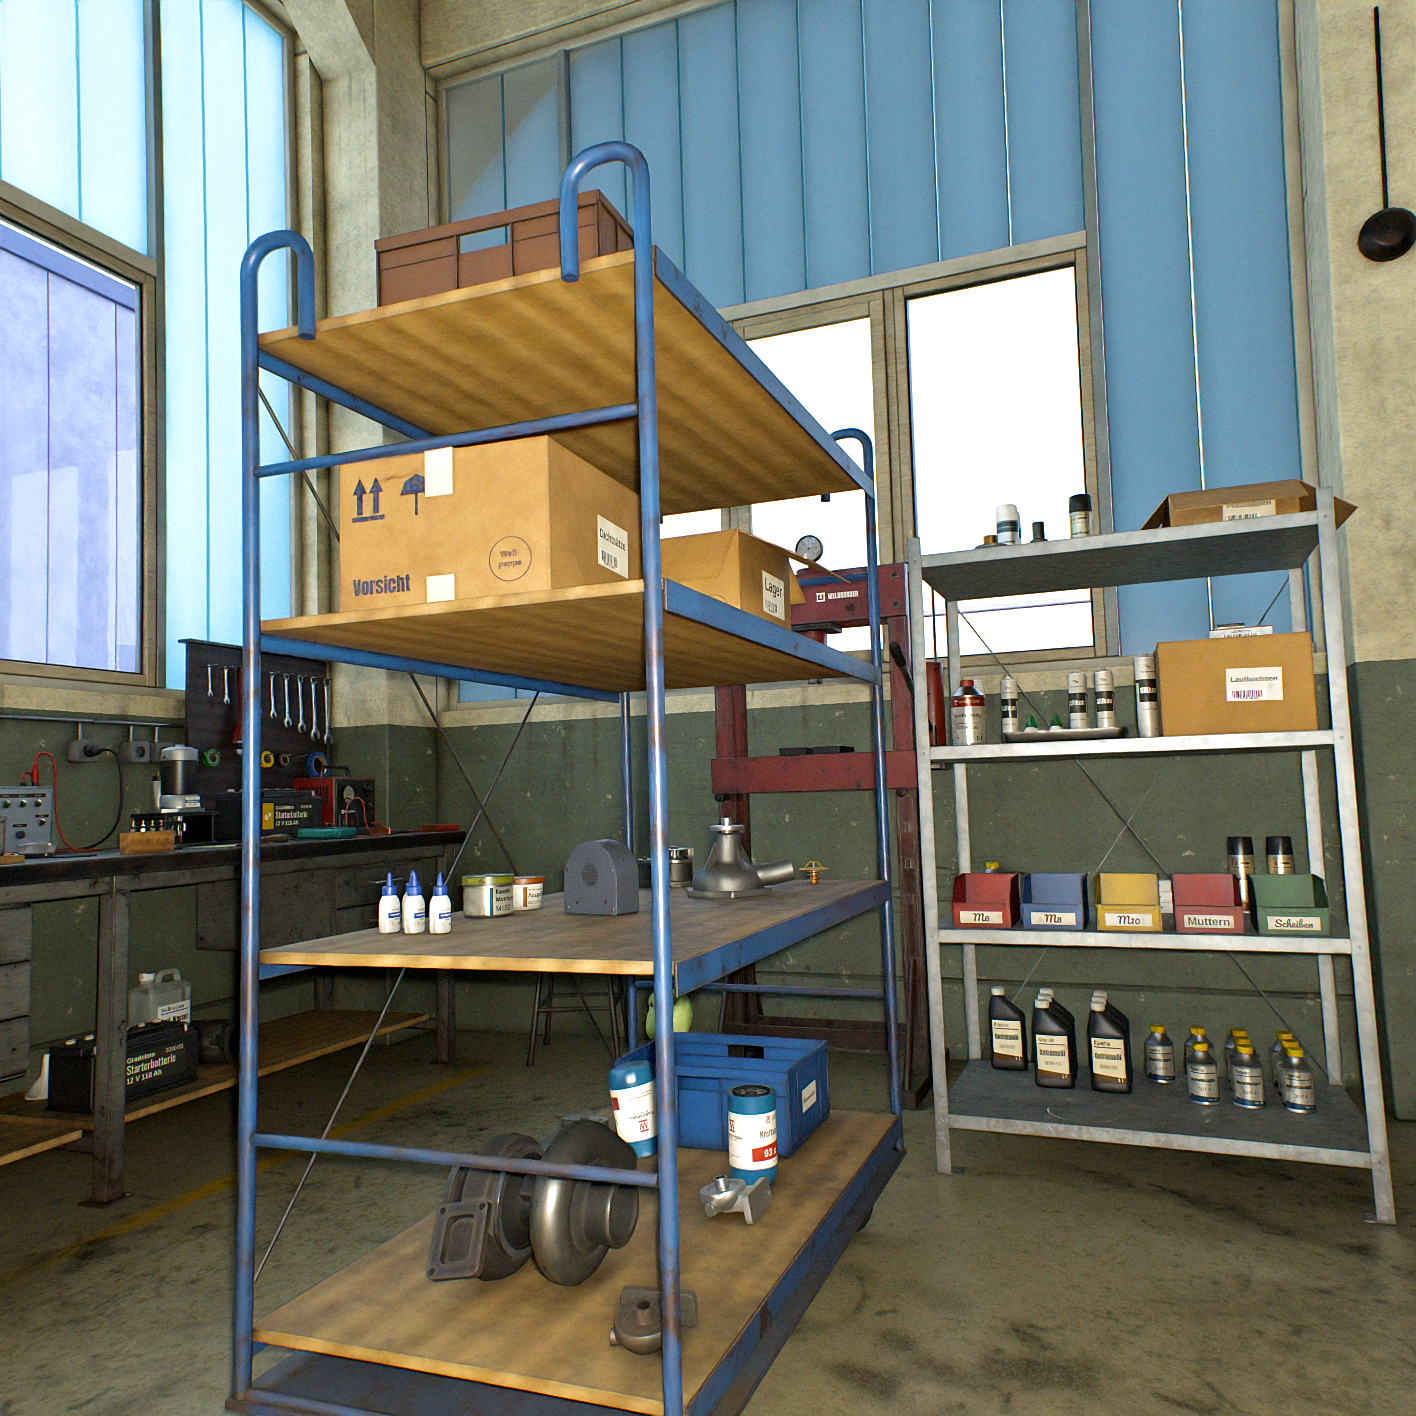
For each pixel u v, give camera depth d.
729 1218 1.928
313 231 4.818
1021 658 4.068
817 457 2.361
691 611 1.506
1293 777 3.657
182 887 3.967
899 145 4.396
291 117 4.859
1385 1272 2.244
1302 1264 2.281
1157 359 3.988
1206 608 3.876
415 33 5.110
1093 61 4.139
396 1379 1.601
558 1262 1.626
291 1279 2.345
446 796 4.888
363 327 1.659
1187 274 3.969
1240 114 3.941
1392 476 3.301
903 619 3.729
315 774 4.445
